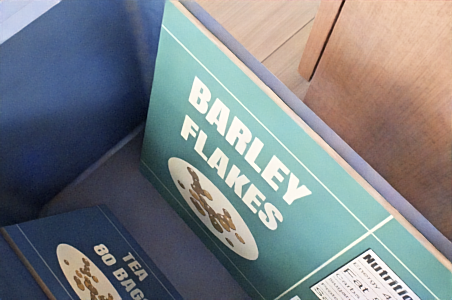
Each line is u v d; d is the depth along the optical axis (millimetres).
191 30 360
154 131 507
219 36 359
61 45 407
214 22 363
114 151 614
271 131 352
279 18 692
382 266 338
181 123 451
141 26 459
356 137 568
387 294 351
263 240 452
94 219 544
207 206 507
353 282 376
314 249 393
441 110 411
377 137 529
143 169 591
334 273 390
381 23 400
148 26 451
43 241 453
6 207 504
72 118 499
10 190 508
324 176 333
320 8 457
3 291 342
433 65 383
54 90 444
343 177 319
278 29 686
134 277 512
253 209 435
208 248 568
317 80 553
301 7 699
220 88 372
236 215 467
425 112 431
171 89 431
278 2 702
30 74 404
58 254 453
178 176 522
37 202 571
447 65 370
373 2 391
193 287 555
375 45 425
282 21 690
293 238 409
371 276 354
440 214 529
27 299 368
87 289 444
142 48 494
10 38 360
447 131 424
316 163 332
